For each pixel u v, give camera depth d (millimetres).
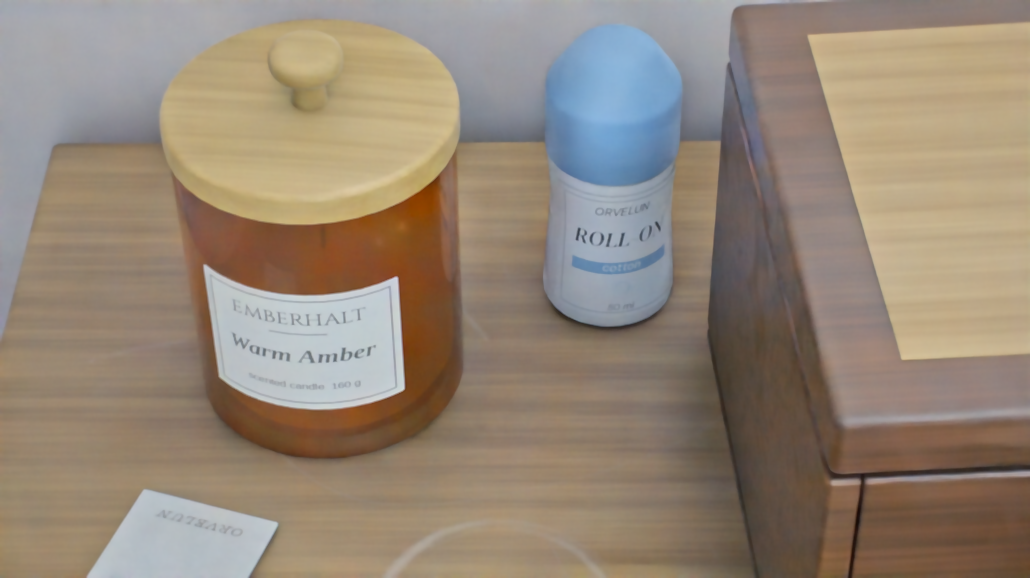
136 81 739
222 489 614
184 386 645
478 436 628
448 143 573
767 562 561
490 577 588
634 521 602
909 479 471
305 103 577
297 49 569
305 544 598
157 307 672
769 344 538
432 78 589
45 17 721
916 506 477
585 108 609
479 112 746
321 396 602
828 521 479
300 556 594
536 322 664
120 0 716
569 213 638
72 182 719
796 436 506
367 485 614
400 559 593
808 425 489
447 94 584
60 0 717
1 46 730
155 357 655
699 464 619
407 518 604
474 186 715
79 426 633
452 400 639
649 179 626
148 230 700
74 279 682
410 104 580
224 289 585
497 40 726
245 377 605
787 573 530
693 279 679
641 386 643
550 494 610
